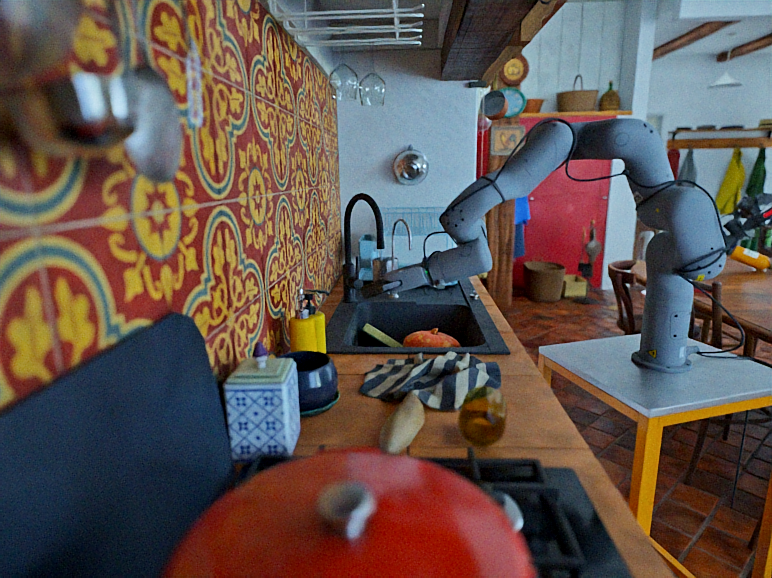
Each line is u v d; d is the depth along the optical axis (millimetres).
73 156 358
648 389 1010
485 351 1207
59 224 428
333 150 1972
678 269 1009
